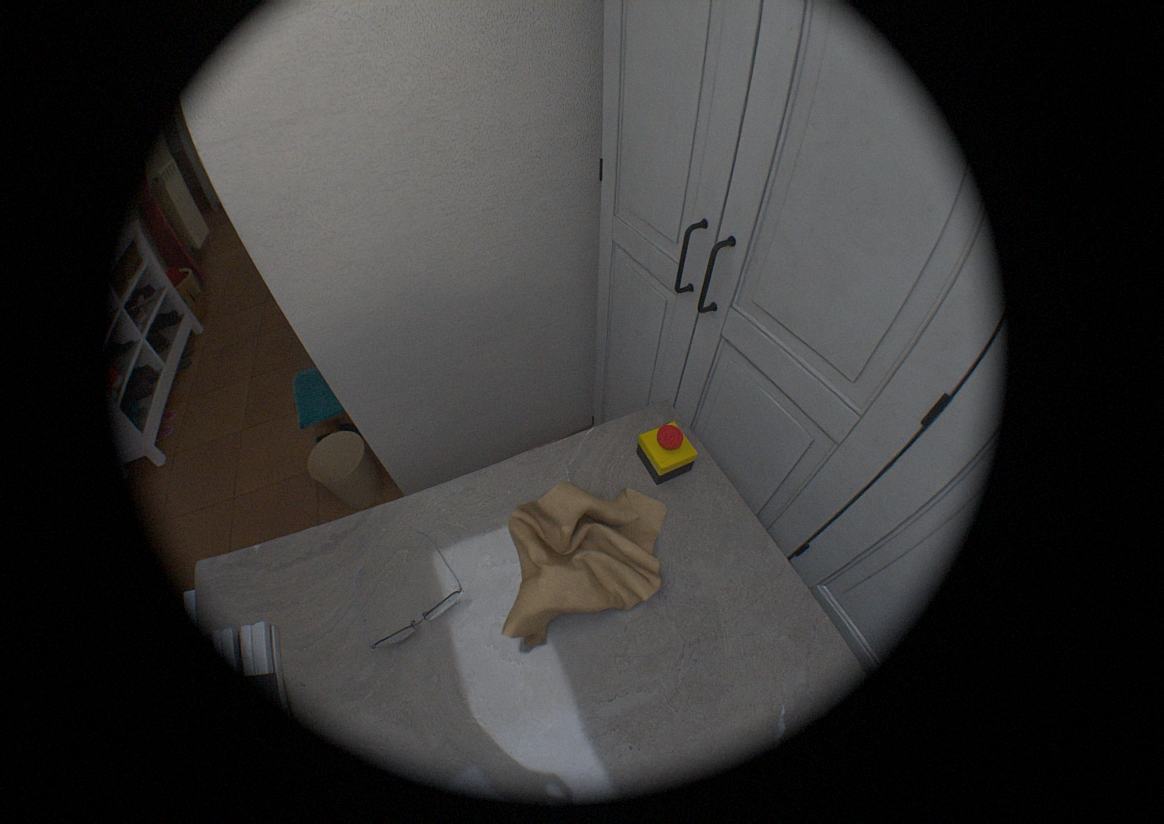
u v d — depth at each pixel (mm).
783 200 501
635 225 861
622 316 1054
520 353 1240
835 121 393
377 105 679
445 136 764
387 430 1210
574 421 1621
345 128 680
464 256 951
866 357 453
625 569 492
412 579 541
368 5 571
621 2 632
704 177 612
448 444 1376
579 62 773
